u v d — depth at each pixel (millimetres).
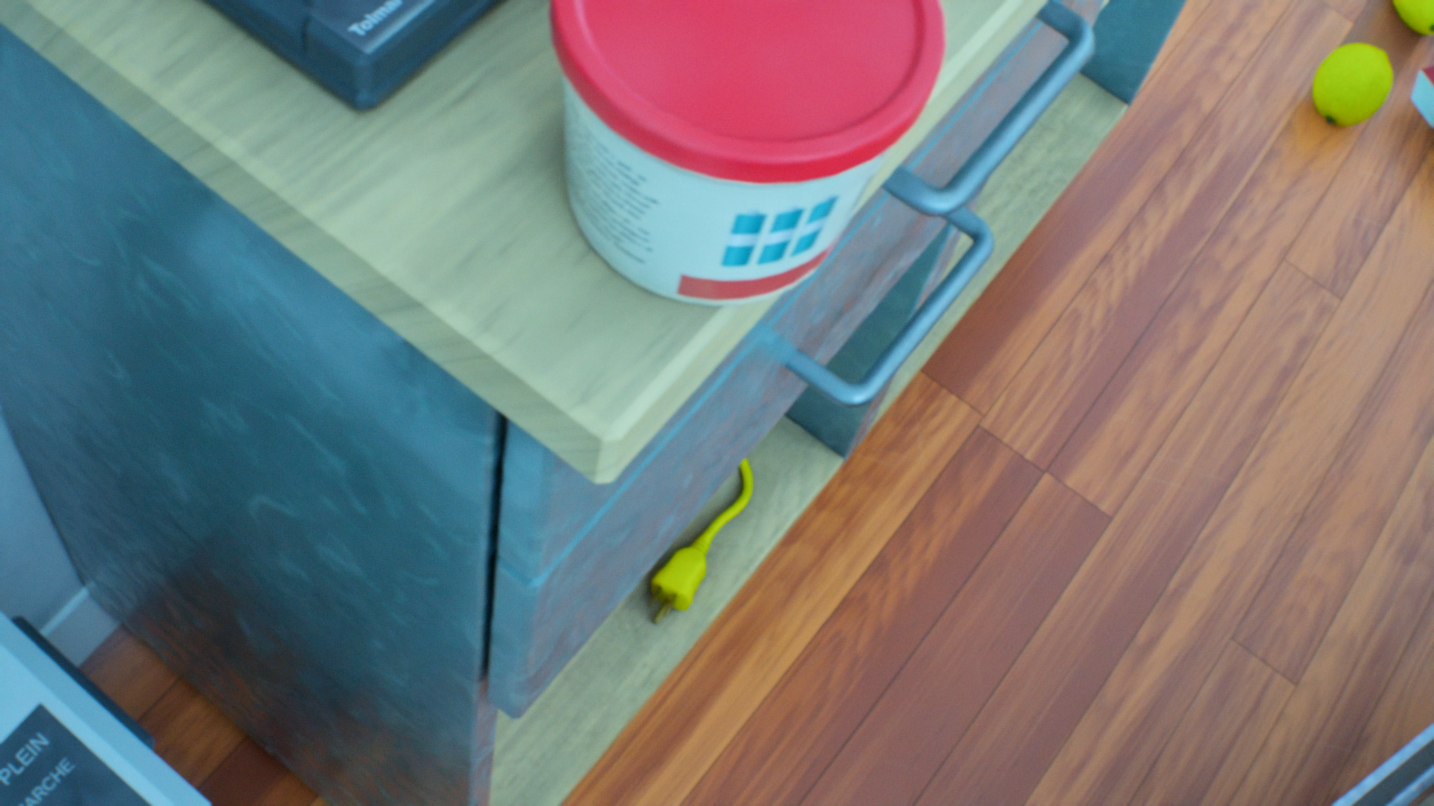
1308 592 1400
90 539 1002
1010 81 736
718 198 380
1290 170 1632
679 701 1277
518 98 455
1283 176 1626
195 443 689
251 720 1073
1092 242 1548
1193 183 1603
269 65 449
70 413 804
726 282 417
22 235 649
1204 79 1674
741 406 667
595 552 602
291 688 913
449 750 778
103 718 725
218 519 753
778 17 384
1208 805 1292
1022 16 519
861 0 390
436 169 439
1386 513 1450
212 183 456
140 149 502
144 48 446
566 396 413
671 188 381
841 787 1261
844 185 389
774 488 1255
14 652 727
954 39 488
